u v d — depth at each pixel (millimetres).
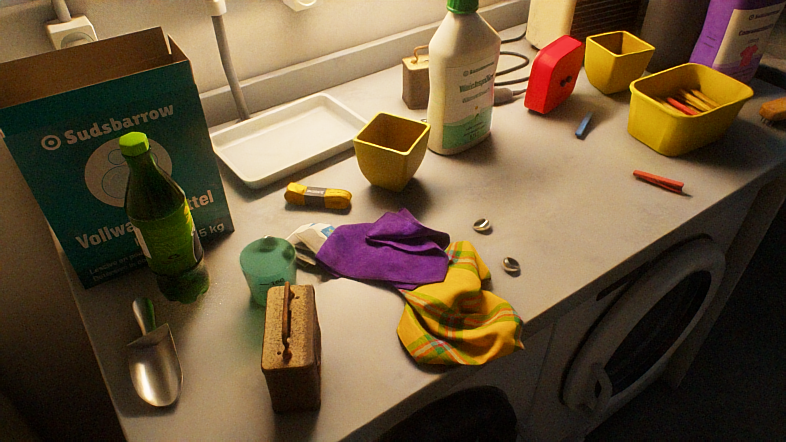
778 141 958
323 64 1074
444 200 855
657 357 1323
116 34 859
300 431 584
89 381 1195
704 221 853
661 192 862
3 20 770
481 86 886
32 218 939
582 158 929
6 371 1068
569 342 1030
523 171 906
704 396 1609
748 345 1735
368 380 628
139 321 665
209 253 778
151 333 650
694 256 1059
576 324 1000
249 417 597
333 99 1025
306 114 1034
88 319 696
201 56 952
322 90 1107
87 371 1178
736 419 1556
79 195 658
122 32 863
